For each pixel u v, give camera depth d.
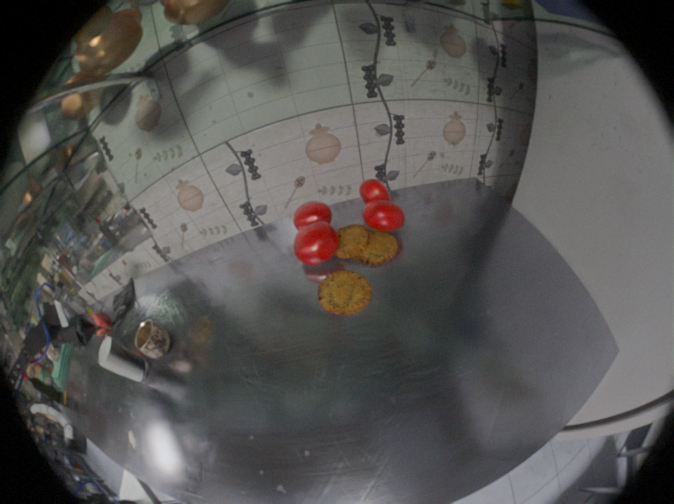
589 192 0.200
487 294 0.300
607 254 0.184
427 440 0.184
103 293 0.530
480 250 0.363
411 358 0.263
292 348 0.301
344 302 0.330
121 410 0.204
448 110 0.404
